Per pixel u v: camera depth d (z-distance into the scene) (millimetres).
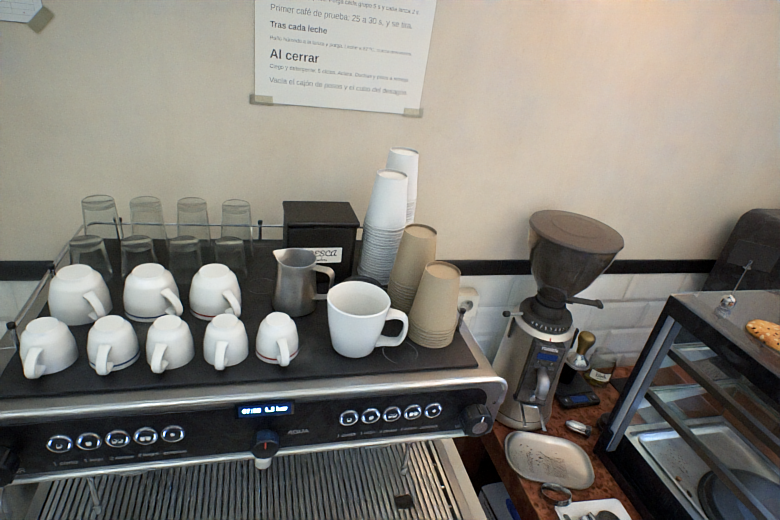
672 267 1438
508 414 1264
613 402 1422
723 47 1119
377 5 904
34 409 573
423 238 775
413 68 977
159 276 723
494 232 1232
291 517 821
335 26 905
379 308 736
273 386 655
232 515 810
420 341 761
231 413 643
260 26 877
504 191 1177
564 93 1084
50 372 615
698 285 1518
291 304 771
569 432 1296
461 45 979
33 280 1013
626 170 1231
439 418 748
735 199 1370
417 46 958
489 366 763
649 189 1279
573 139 1149
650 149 1215
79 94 866
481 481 1537
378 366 708
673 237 1388
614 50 1061
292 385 661
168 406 609
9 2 778
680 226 1373
